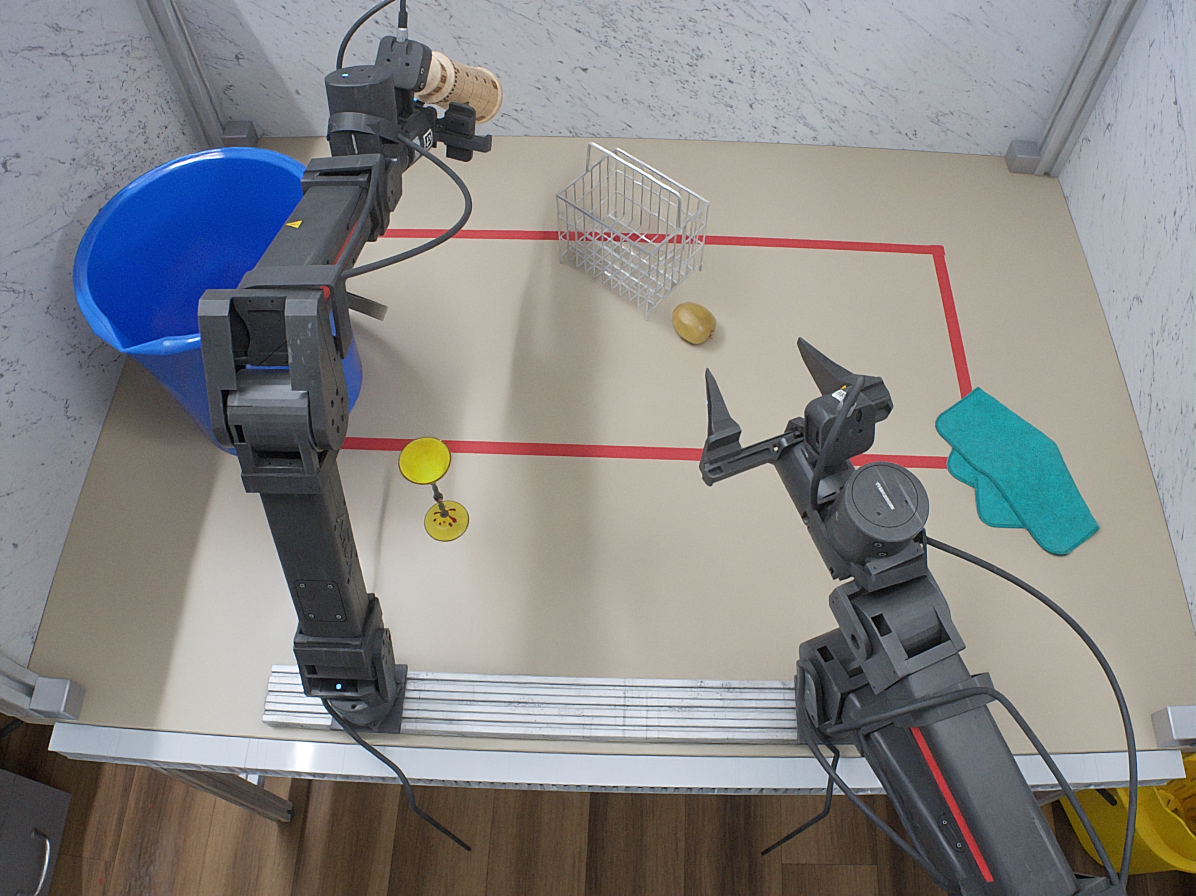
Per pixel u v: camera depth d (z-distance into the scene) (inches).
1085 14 43.71
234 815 64.87
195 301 41.94
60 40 36.54
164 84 46.39
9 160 33.95
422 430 42.47
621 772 34.98
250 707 35.83
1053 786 35.88
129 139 43.32
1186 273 38.99
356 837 64.39
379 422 42.66
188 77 46.80
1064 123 48.25
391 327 45.47
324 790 66.03
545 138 52.53
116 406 42.98
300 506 26.58
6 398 34.82
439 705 35.28
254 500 40.53
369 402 43.22
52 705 34.18
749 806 65.98
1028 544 39.88
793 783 34.81
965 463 41.82
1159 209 41.10
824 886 63.11
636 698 35.56
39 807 59.18
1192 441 38.55
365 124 31.16
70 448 39.67
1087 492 41.24
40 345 37.05
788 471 28.57
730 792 36.01
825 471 27.82
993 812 23.58
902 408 43.42
